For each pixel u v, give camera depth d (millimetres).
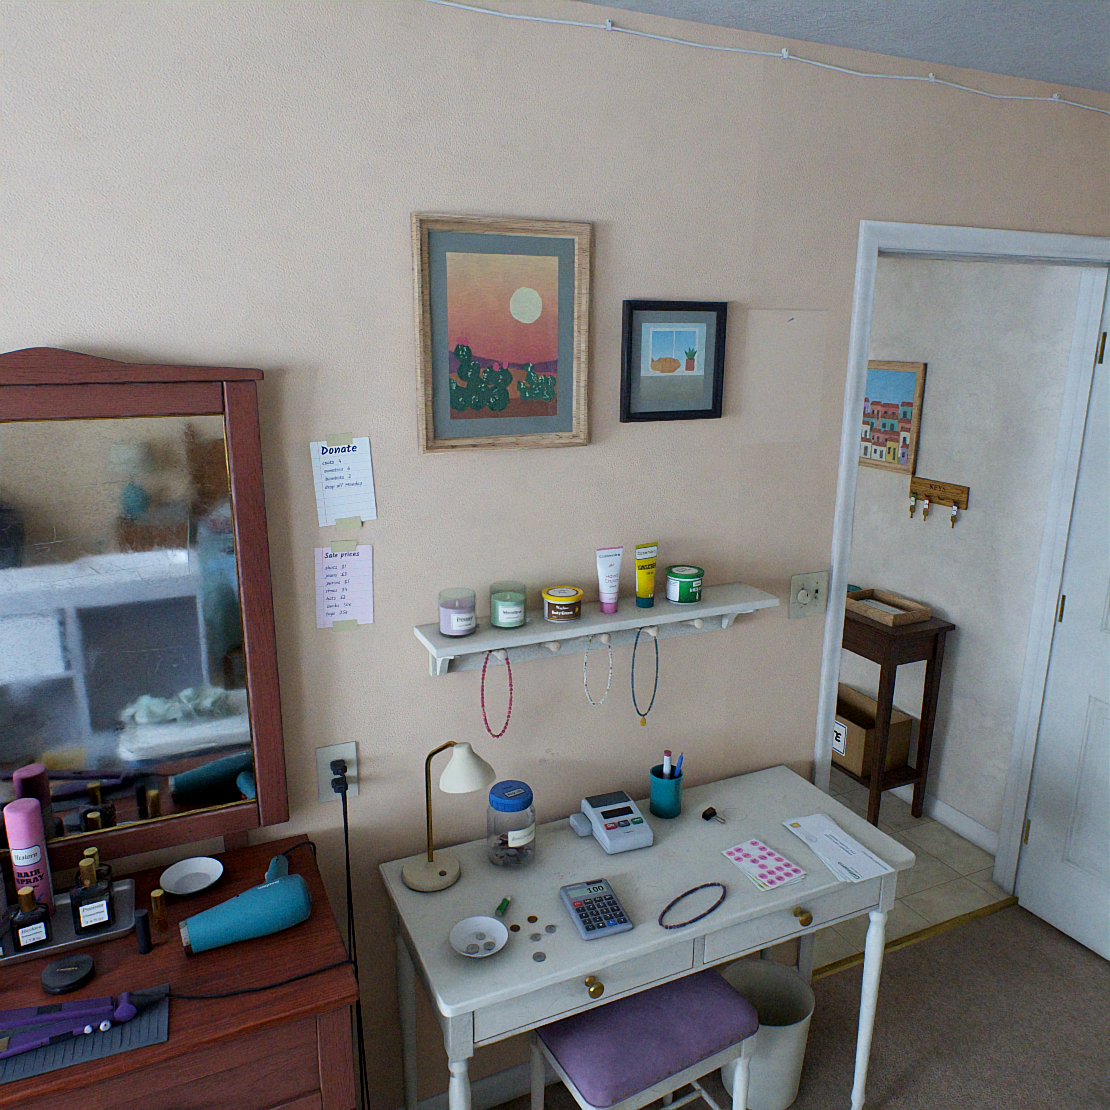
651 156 1771
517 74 1624
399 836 1883
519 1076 2161
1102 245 2354
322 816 1798
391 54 1527
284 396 1581
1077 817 2685
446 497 1754
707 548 2051
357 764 1804
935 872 3081
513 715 1933
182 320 1485
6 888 1574
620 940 1624
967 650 3211
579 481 1870
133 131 1395
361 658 1756
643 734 2096
